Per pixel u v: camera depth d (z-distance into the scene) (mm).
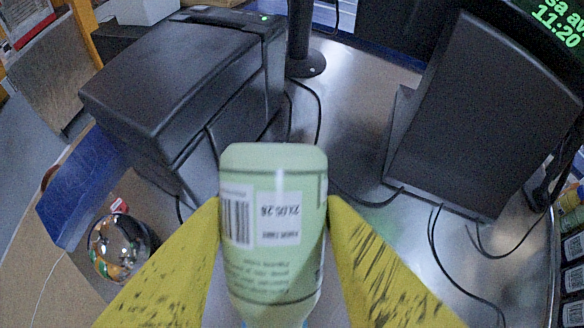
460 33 147
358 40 464
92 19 1066
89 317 776
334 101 359
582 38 70
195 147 187
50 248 917
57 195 221
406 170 261
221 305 204
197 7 239
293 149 76
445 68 175
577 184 246
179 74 166
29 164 1208
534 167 184
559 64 122
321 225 84
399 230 256
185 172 186
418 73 430
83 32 1084
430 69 201
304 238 77
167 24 220
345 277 66
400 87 359
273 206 73
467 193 246
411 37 237
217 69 172
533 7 90
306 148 79
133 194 257
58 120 1225
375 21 262
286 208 74
